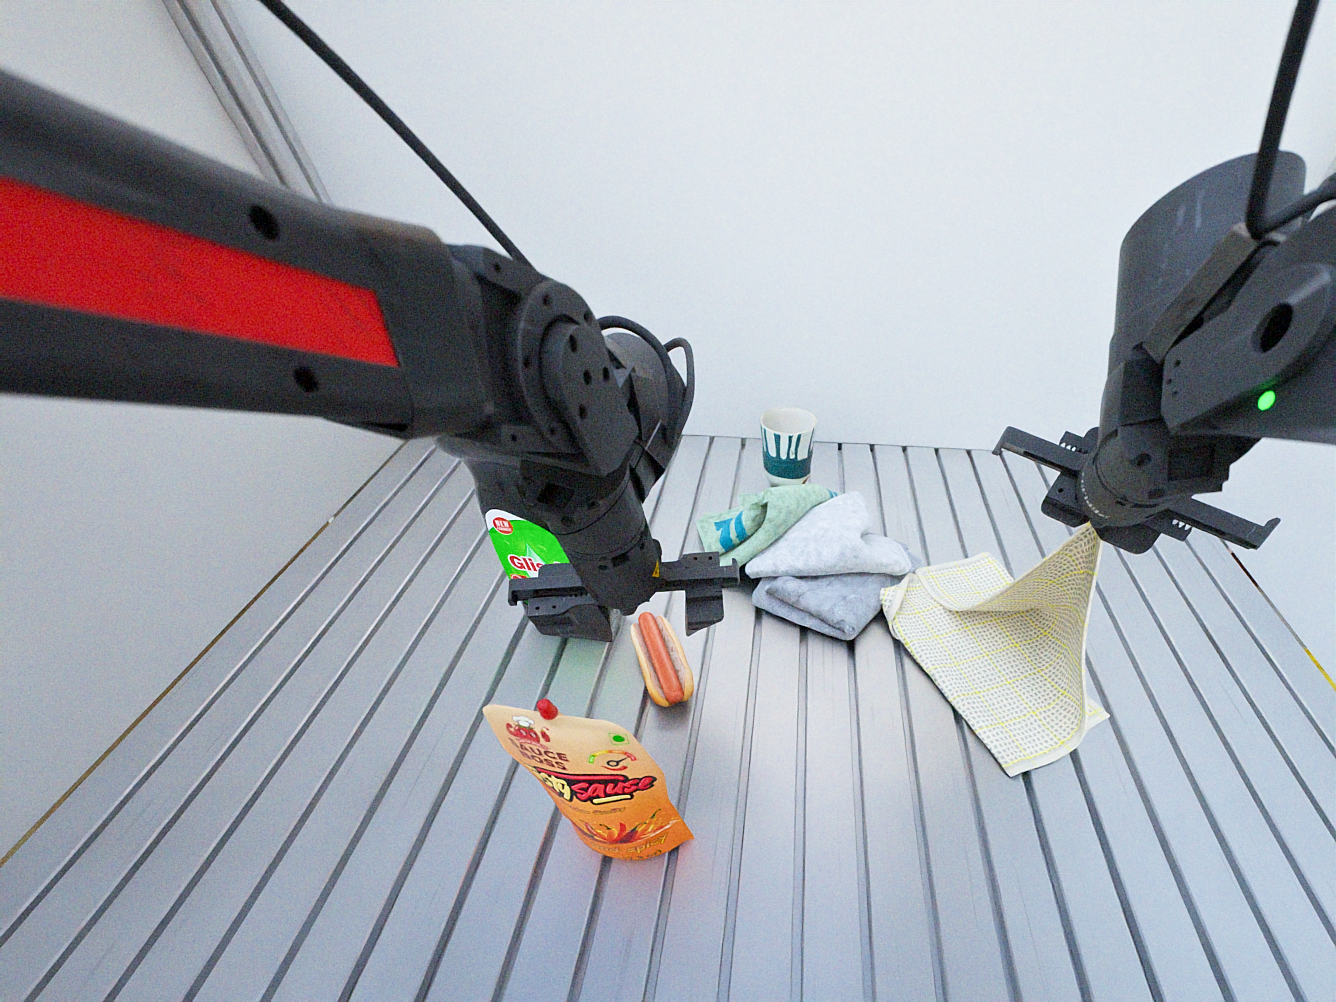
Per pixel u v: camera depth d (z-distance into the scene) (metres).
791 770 0.468
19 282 0.083
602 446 0.222
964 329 0.690
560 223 0.617
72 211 0.086
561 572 0.380
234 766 0.454
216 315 0.106
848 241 0.619
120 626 0.464
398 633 0.554
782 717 0.503
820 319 0.688
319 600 0.580
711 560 0.375
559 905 0.392
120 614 0.464
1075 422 0.786
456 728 0.484
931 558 0.658
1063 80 0.508
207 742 0.467
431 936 0.376
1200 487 0.212
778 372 0.745
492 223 0.215
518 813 0.435
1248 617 0.609
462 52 0.511
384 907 0.390
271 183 0.111
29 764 0.412
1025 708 0.512
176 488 0.501
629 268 0.651
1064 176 0.564
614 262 0.646
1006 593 0.506
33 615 0.410
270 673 0.516
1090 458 0.278
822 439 0.826
